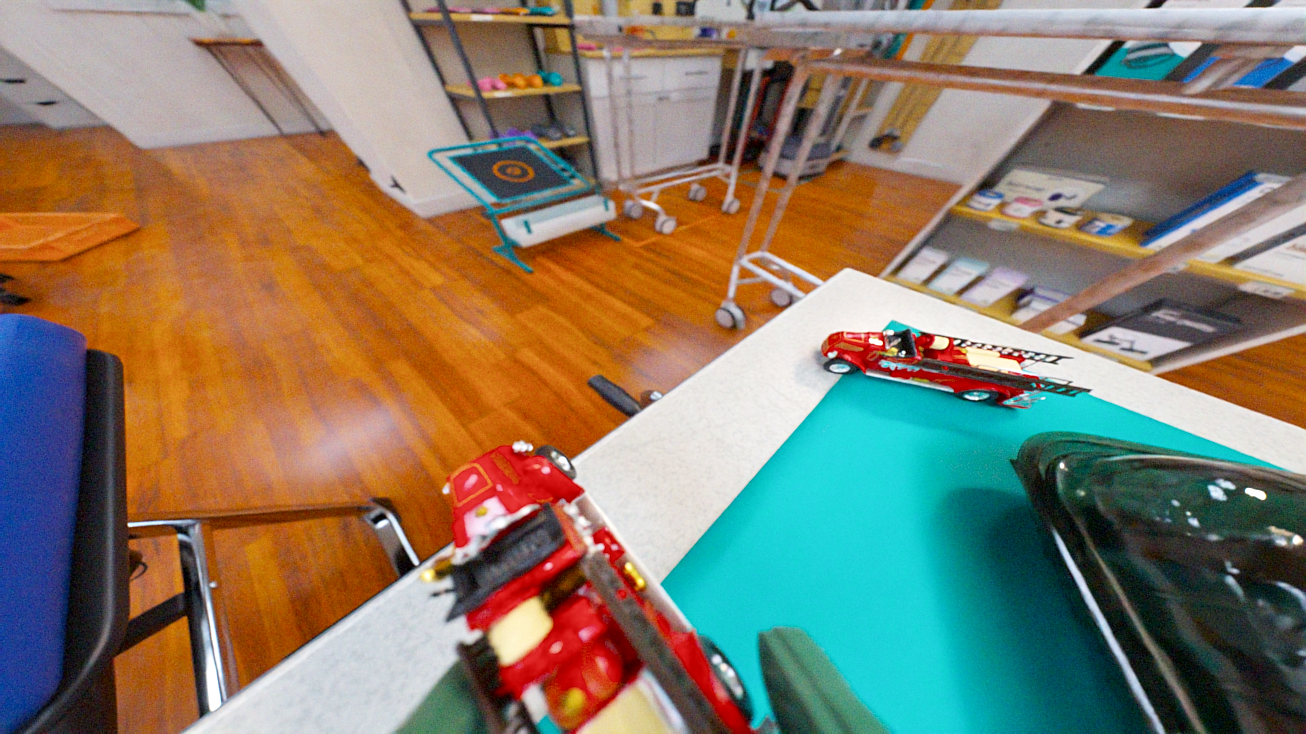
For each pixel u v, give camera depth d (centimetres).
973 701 9.8
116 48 222.8
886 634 10.8
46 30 205.2
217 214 176.7
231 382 96.8
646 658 5.2
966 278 106.9
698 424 16.5
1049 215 84.3
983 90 45.4
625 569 7.7
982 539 13.0
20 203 180.7
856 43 173.0
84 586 10.2
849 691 5.3
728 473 14.7
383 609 11.1
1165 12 28.4
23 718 7.8
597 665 5.3
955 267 106.7
